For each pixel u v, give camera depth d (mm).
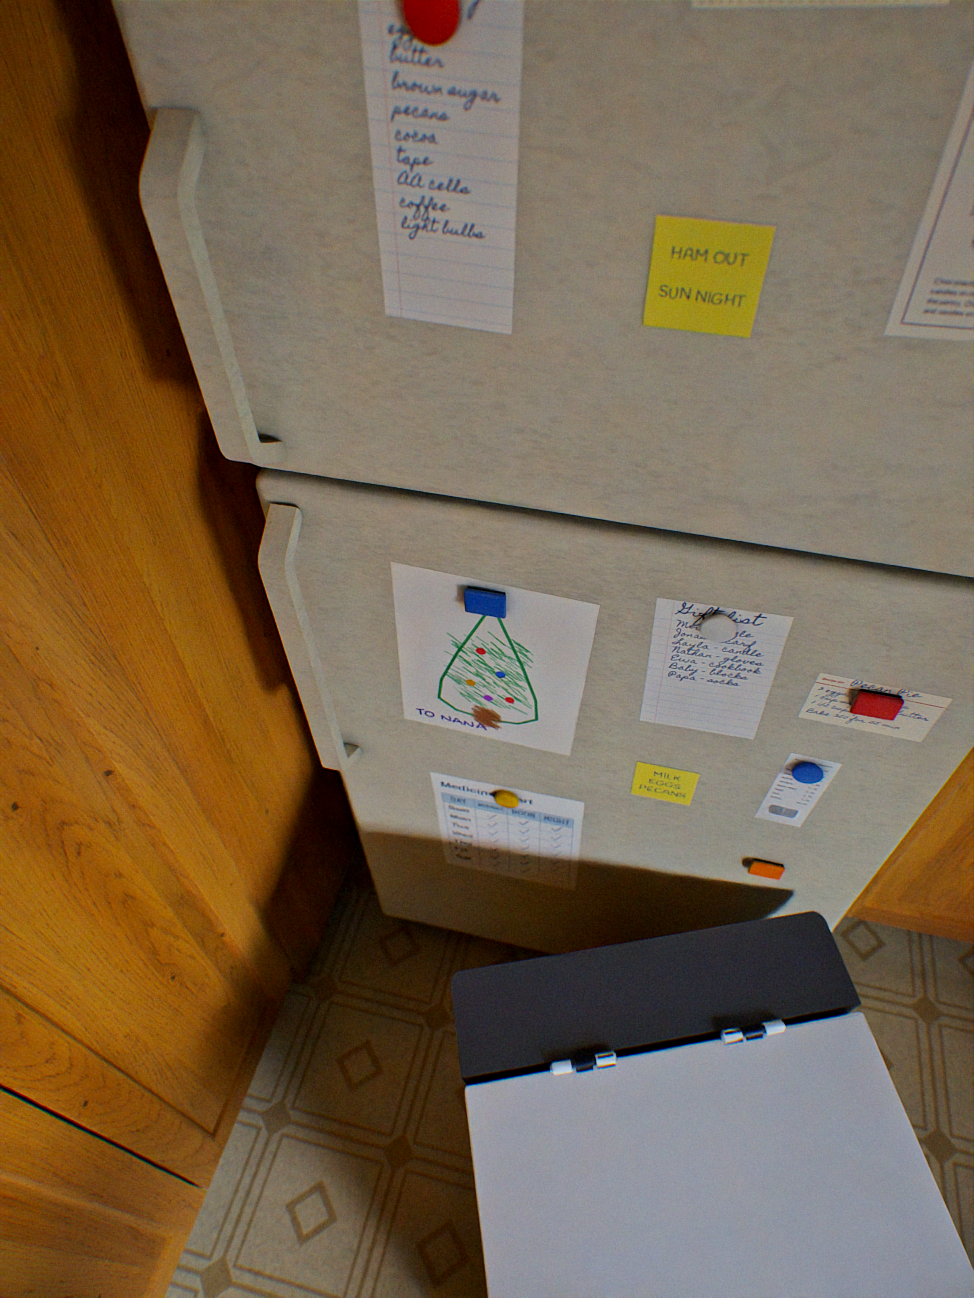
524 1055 989
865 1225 878
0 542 641
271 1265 1309
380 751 1119
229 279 635
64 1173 878
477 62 488
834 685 812
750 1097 958
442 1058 1509
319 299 630
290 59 511
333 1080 1485
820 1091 962
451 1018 1556
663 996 1034
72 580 760
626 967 1058
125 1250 1050
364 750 1127
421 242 577
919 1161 916
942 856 1330
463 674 943
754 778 961
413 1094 1470
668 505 697
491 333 617
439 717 1021
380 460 736
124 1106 975
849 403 591
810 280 535
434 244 576
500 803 1127
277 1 490
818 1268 854
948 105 451
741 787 981
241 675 1122
